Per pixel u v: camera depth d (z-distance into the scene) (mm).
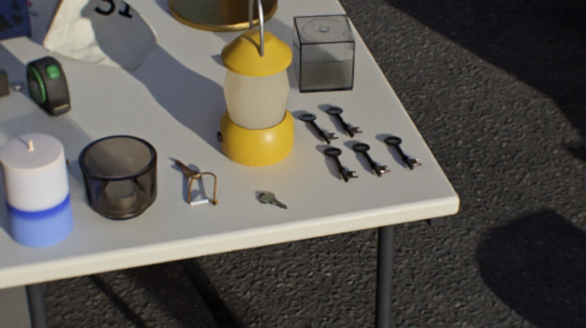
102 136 1657
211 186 1573
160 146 1641
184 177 1587
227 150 1611
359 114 1708
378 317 1718
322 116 1703
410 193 1567
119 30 1836
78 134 1660
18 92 1740
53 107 1683
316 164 1613
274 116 1580
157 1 1955
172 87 1756
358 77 1784
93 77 1774
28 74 1696
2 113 1698
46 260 1454
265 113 1568
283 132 1596
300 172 1599
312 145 1647
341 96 1743
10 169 1412
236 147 1595
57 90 1675
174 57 1821
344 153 1634
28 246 1472
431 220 1597
